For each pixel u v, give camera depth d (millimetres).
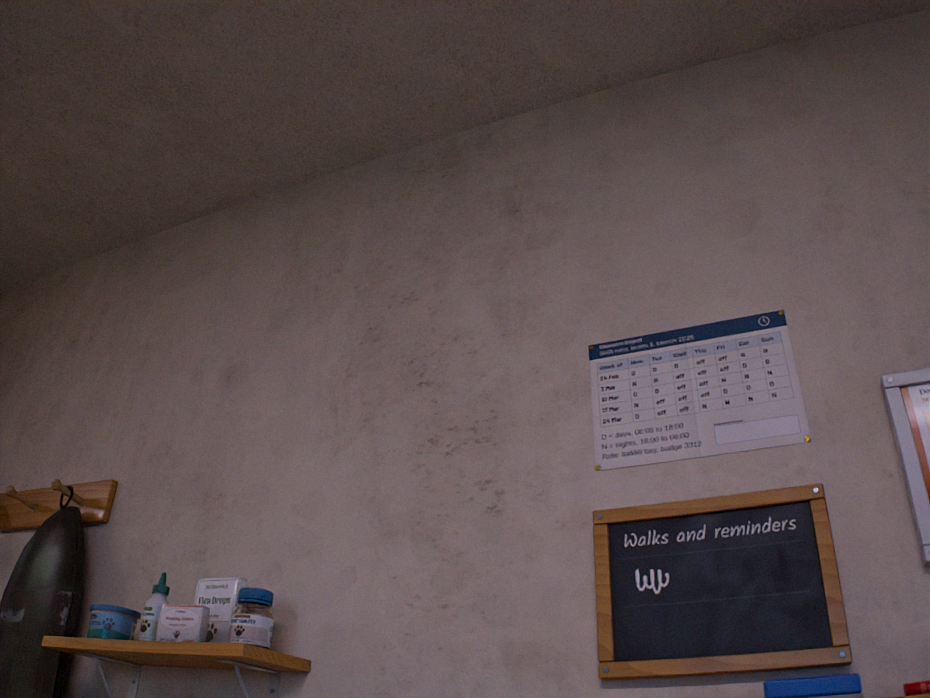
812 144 1127
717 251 1104
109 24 1261
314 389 1309
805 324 987
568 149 1344
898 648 751
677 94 1301
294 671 1040
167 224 1780
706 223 1138
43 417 1638
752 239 1089
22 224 1781
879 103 1111
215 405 1398
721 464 943
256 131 1506
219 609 1083
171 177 1631
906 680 731
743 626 821
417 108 1445
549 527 1000
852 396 912
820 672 774
